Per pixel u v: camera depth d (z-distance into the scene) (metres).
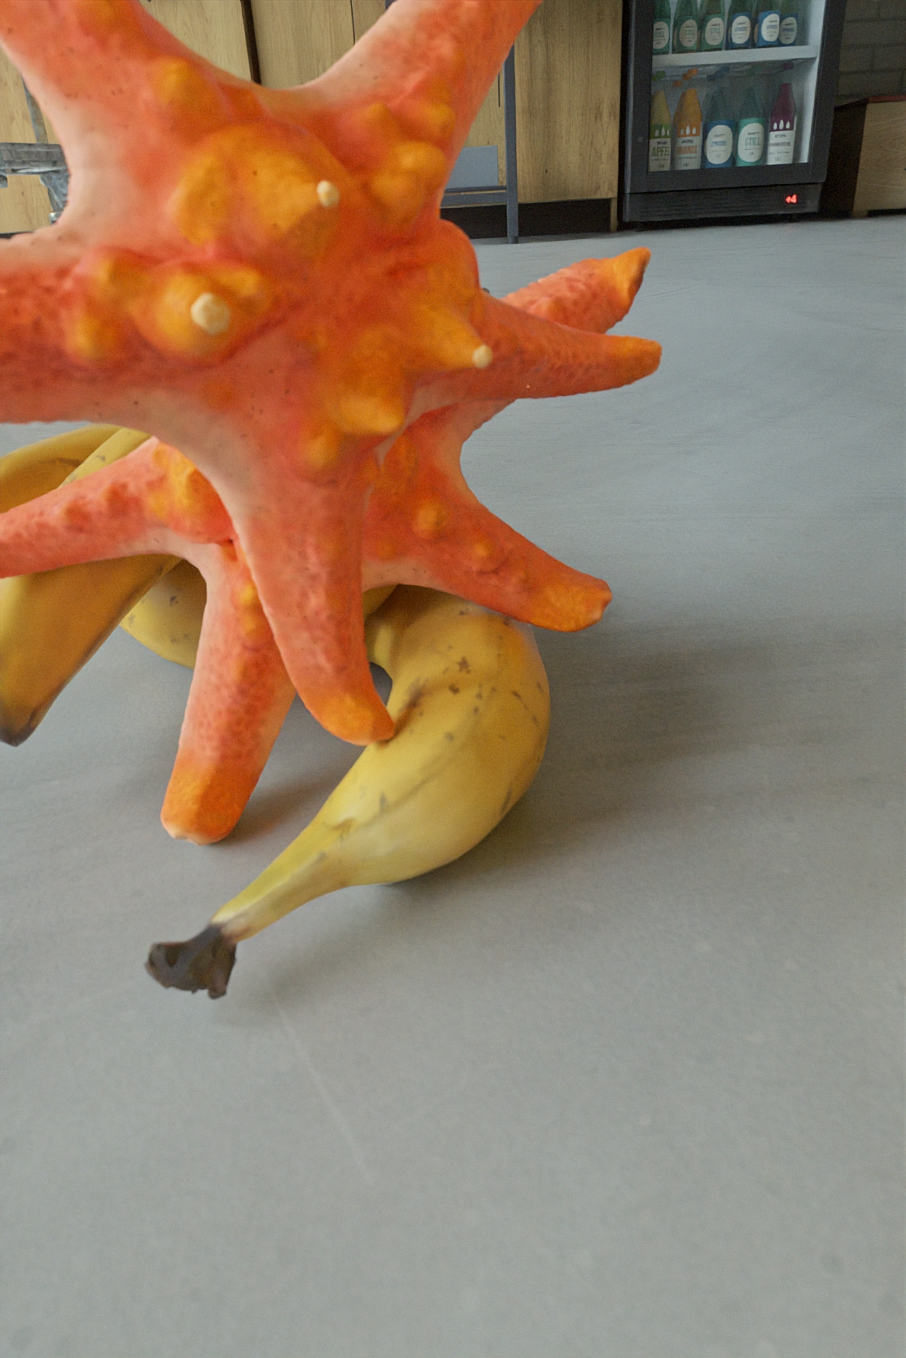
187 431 0.136
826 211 3.322
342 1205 0.116
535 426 0.507
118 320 0.119
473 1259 0.109
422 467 0.185
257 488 0.143
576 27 2.730
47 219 3.005
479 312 0.153
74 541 0.185
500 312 0.164
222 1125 0.127
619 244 2.254
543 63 2.776
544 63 2.776
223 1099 0.131
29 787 0.207
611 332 0.834
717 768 0.199
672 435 0.472
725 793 0.191
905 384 0.557
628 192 2.836
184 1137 0.126
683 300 1.043
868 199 3.029
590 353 0.181
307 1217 0.115
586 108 2.827
